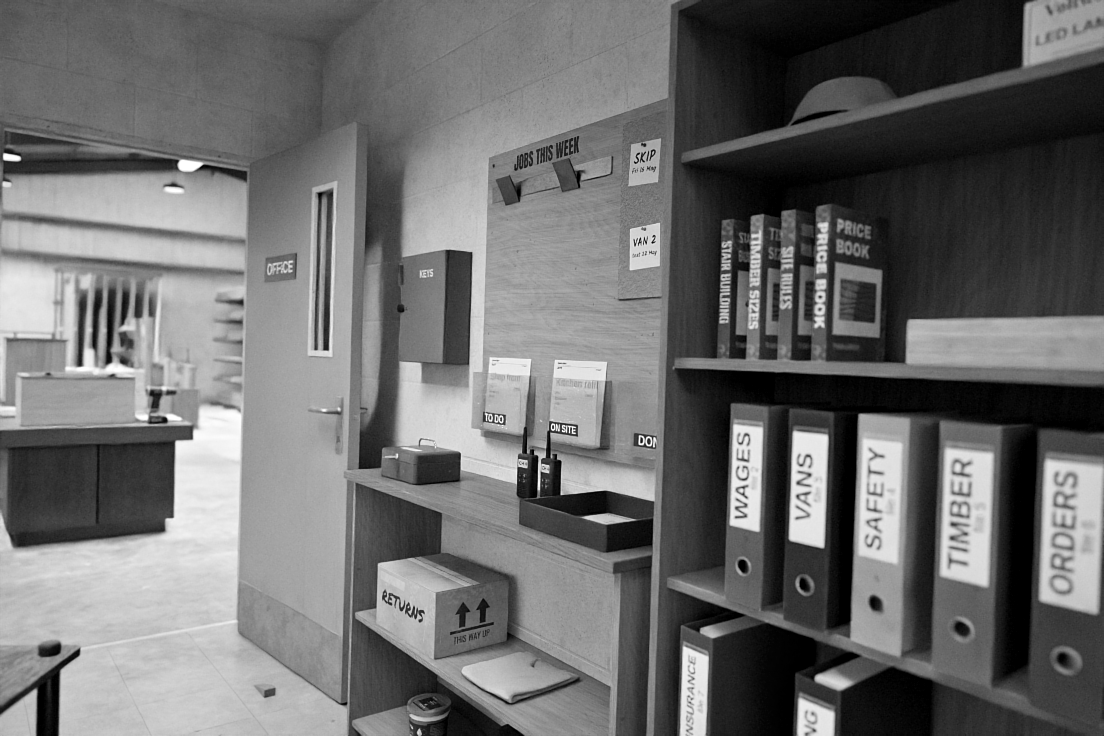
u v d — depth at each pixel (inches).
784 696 54.84
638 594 58.06
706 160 52.35
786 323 48.42
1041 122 42.14
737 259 52.22
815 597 43.85
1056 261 45.34
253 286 127.15
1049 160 45.72
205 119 125.60
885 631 40.85
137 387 410.70
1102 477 33.03
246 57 129.25
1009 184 47.43
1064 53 38.31
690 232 54.14
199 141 125.14
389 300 115.03
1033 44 39.51
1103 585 32.96
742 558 48.05
